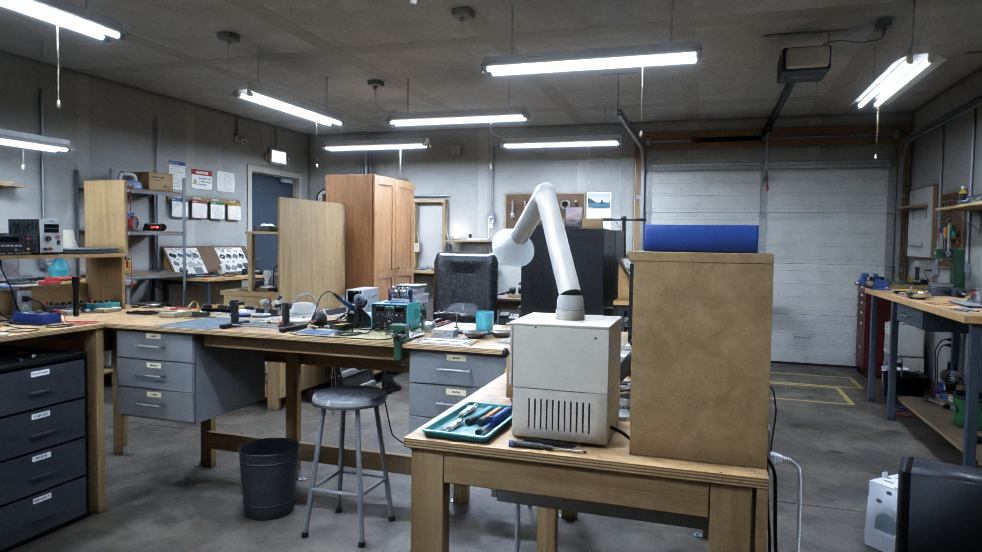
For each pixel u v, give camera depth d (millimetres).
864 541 2820
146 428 4317
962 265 4775
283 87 6011
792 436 4355
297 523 2914
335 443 4060
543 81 5637
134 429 4290
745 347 1169
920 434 4446
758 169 7017
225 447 3516
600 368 1268
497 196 7987
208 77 5676
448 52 4812
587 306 4525
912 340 5866
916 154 6510
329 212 5359
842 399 5428
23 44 4771
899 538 2263
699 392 1196
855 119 6796
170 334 2890
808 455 3965
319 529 2857
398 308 2793
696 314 1192
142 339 2938
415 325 2892
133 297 6142
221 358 3031
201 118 6897
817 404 5244
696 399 1198
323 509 3068
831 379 6236
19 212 5104
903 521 2253
